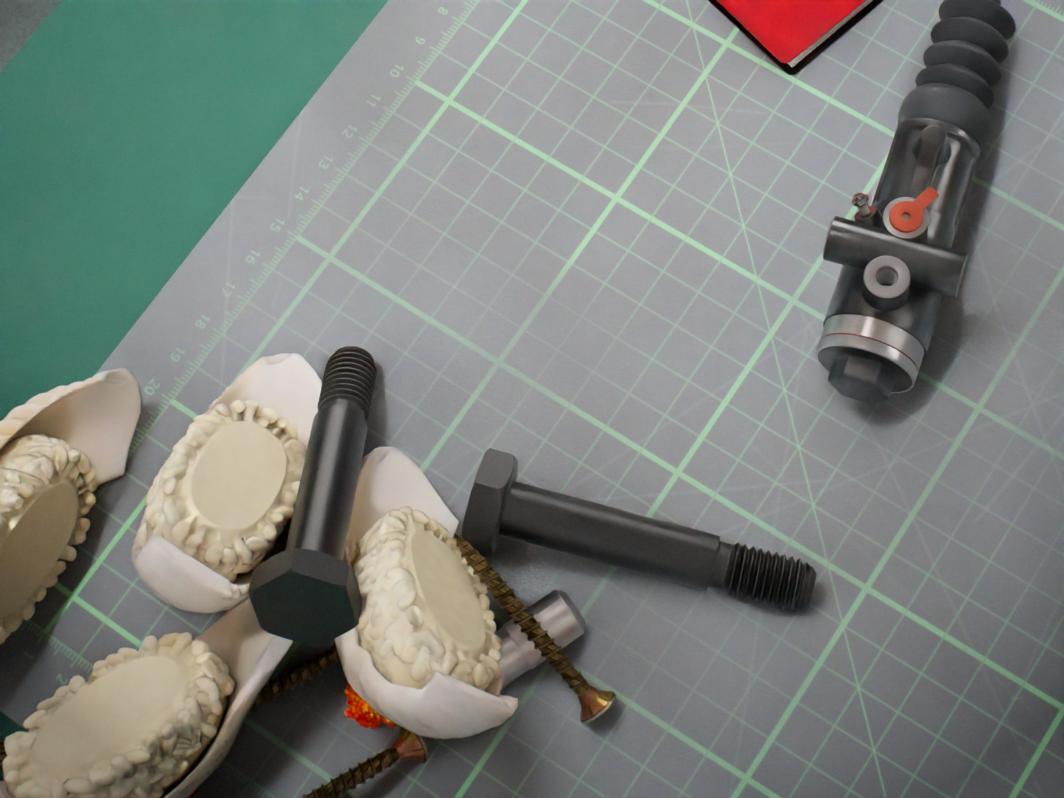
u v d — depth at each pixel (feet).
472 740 1.619
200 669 1.559
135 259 1.826
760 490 1.687
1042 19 1.849
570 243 1.791
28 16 5.202
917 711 1.603
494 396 1.738
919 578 1.647
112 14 1.933
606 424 1.721
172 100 1.890
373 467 1.677
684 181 1.808
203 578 1.534
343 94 1.868
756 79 1.845
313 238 1.811
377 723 1.584
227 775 1.620
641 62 1.860
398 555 1.564
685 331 1.750
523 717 1.624
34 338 1.801
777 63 1.848
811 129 1.820
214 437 1.630
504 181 1.821
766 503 1.682
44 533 1.651
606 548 1.627
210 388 1.759
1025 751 1.584
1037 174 1.786
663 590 1.658
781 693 1.617
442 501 1.688
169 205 1.845
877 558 1.656
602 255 1.784
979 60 1.770
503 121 1.845
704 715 1.614
